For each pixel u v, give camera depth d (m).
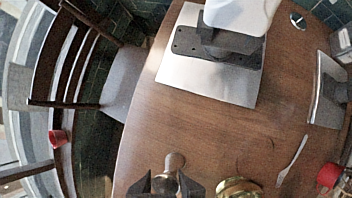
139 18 0.804
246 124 0.253
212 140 0.254
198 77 0.262
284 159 0.231
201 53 0.258
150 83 0.280
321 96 0.233
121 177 0.250
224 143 0.251
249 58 0.251
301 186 0.204
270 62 0.269
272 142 0.241
